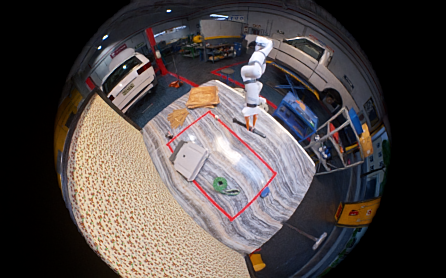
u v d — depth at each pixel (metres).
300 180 0.679
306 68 1.172
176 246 0.216
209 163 0.764
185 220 0.494
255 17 1.316
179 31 3.419
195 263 0.158
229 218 0.590
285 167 0.739
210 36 2.130
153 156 0.776
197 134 0.861
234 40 2.883
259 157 0.781
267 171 0.734
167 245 0.186
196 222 0.568
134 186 0.332
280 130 0.884
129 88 1.223
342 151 0.603
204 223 0.568
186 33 4.027
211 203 0.641
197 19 2.465
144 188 0.406
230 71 1.859
